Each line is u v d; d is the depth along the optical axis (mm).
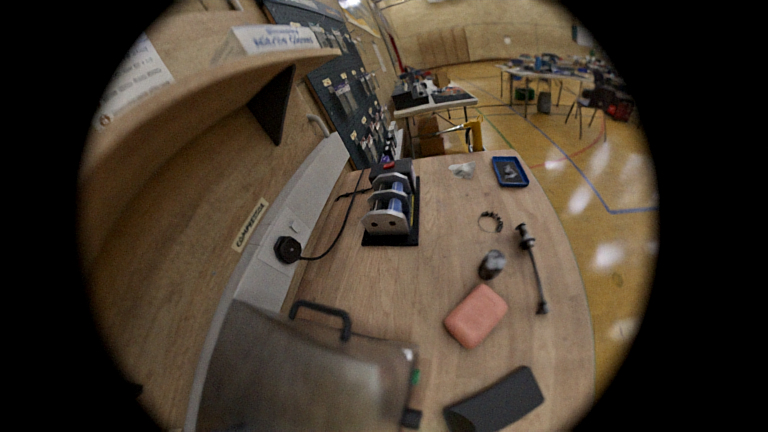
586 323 97
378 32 1642
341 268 360
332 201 528
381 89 1292
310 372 69
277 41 149
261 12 209
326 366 69
